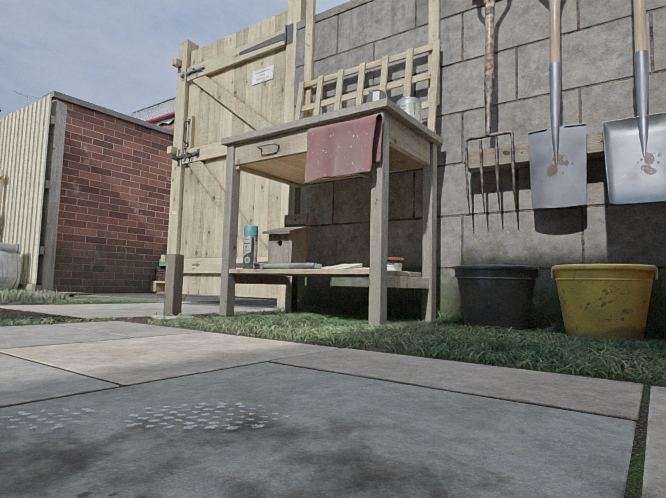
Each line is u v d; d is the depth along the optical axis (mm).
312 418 482
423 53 2056
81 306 2388
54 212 4294
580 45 1710
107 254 4943
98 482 317
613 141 1526
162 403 527
